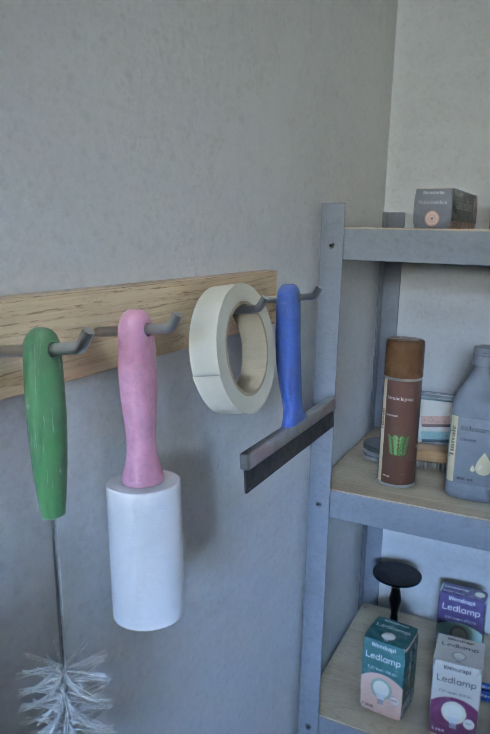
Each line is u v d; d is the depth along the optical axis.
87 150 0.464
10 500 0.433
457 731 0.962
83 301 0.450
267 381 0.605
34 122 0.417
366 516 0.919
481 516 0.857
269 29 0.700
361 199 1.062
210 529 0.702
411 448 0.939
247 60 0.663
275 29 0.713
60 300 0.429
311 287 0.899
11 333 0.394
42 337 0.363
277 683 0.948
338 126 0.926
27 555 0.454
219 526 0.721
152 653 0.620
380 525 0.912
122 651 0.574
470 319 1.160
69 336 0.441
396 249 0.840
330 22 0.855
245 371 0.611
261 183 0.723
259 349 0.610
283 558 0.915
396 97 1.152
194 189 0.598
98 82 0.467
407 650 0.982
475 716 0.948
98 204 0.481
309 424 0.742
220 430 0.698
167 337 0.550
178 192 0.575
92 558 0.520
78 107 0.451
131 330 0.438
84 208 0.468
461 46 1.095
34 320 0.410
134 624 0.462
